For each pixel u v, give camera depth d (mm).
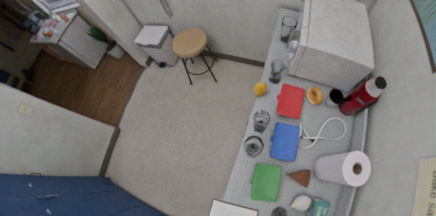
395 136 446
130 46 1770
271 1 1034
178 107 1936
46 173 1071
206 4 1261
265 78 893
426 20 311
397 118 455
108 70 2356
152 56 2006
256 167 708
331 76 724
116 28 1491
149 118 1961
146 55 2083
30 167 913
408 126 388
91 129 1550
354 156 459
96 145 1656
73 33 1803
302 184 653
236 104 1831
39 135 984
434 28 281
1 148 669
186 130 1838
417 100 362
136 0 1390
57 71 2754
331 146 733
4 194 515
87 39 2063
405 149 379
